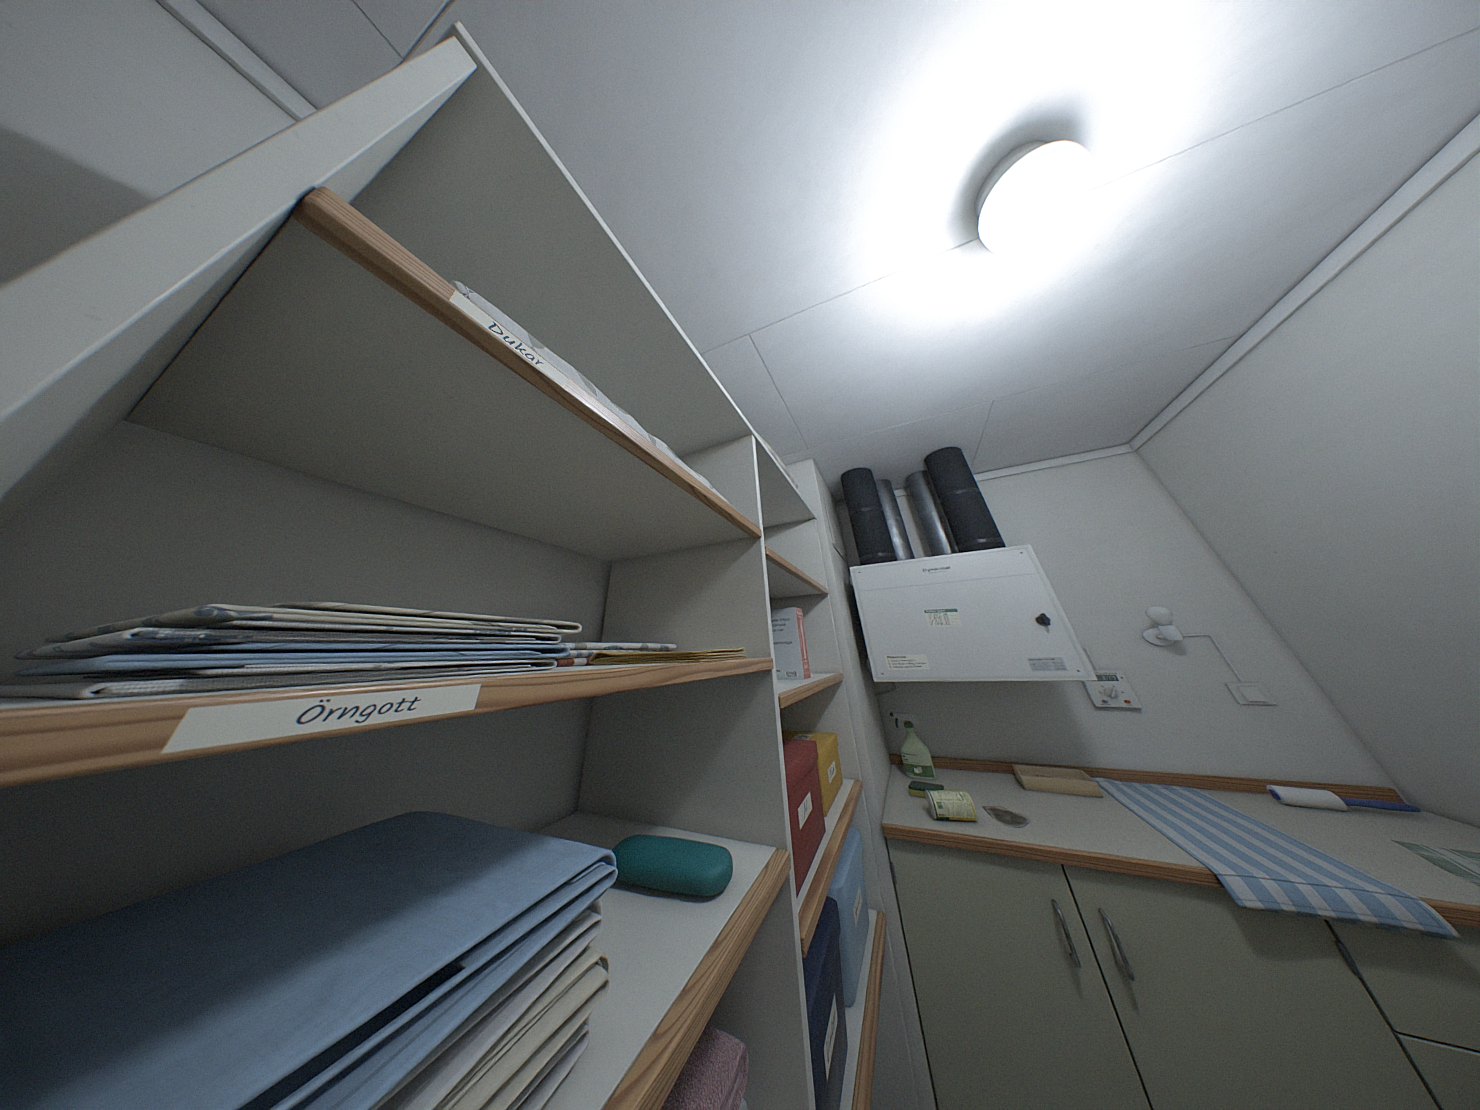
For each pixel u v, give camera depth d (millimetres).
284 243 186
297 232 181
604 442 367
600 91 503
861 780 945
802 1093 364
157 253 125
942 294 811
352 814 383
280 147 164
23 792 249
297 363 259
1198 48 486
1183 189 638
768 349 940
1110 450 1469
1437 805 830
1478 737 739
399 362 261
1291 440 918
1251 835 765
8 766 85
